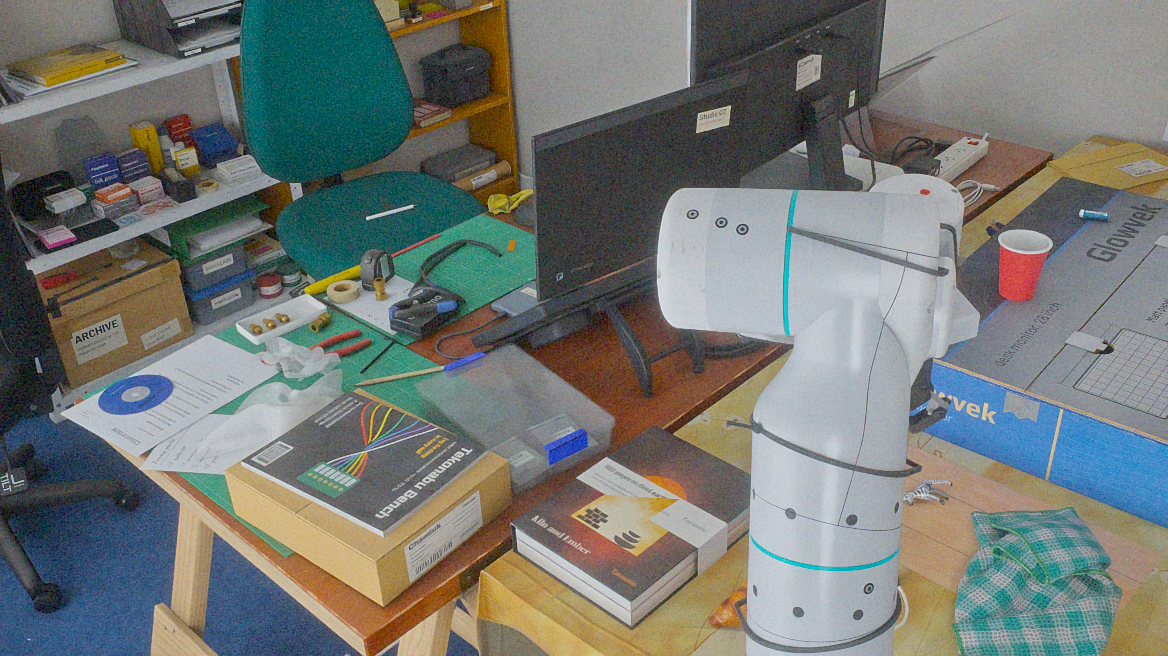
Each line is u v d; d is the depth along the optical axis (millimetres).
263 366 1942
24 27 3085
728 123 1779
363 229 2904
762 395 775
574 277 1718
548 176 1594
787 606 762
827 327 729
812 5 2066
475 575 1519
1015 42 2787
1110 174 2489
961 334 1225
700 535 1474
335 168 3070
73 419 1826
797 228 725
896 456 739
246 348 1998
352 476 1531
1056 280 1838
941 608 1413
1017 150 2616
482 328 2028
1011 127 2884
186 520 2035
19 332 2313
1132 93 2642
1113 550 1487
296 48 2884
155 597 2545
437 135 4303
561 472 1664
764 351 1923
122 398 1871
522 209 2380
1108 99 2686
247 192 3357
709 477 1576
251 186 3360
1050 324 1723
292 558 1529
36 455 3028
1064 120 2781
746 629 801
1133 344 1666
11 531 2574
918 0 2921
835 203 732
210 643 2418
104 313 3170
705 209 749
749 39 1941
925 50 2964
